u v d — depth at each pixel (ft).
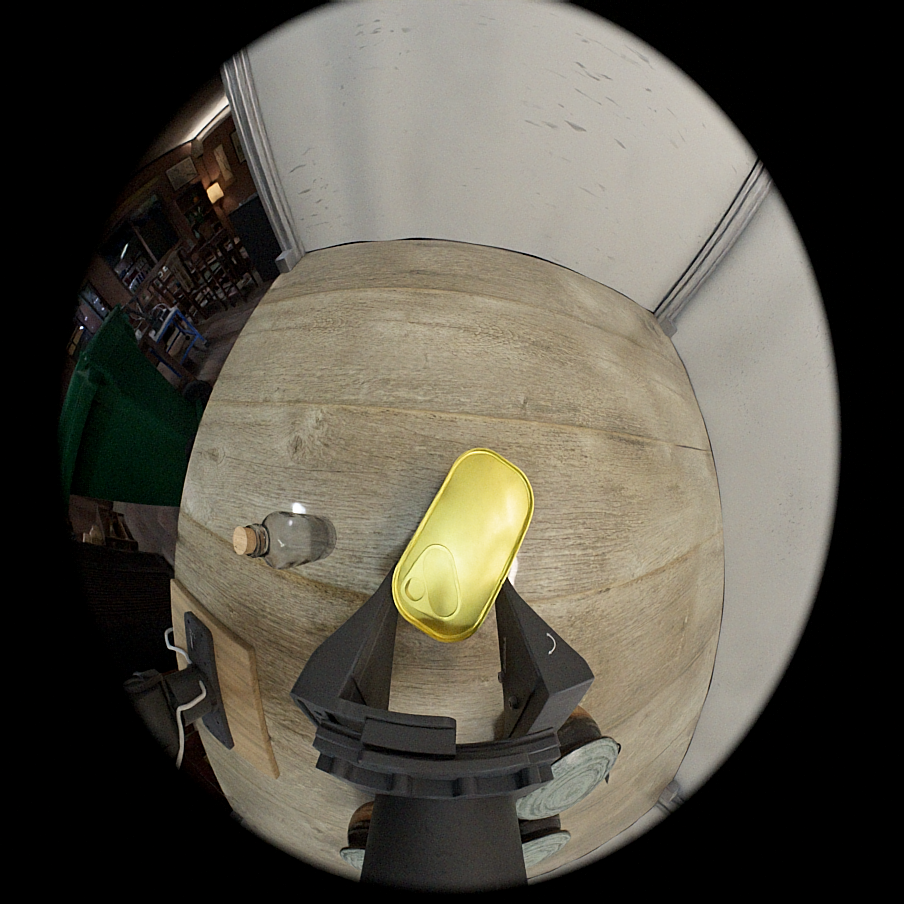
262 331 0.831
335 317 0.862
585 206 0.796
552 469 0.677
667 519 0.627
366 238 1.154
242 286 4.122
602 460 0.703
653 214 0.596
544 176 0.718
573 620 0.503
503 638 0.276
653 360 0.989
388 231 1.110
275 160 0.457
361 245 1.144
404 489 0.623
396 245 1.139
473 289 0.982
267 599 0.448
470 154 0.674
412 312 0.888
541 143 0.542
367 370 0.762
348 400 0.713
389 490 0.618
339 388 0.728
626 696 0.352
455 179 0.822
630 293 1.224
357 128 0.474
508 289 1.012
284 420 0.668
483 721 0.375
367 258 1.069
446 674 0.440
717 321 0.638
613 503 0.645
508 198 0.894
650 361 0.978
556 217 0.935
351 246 1.142
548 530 0.606
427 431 0.693
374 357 0.785
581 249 1.071
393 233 1.131
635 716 0.290
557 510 0.629
